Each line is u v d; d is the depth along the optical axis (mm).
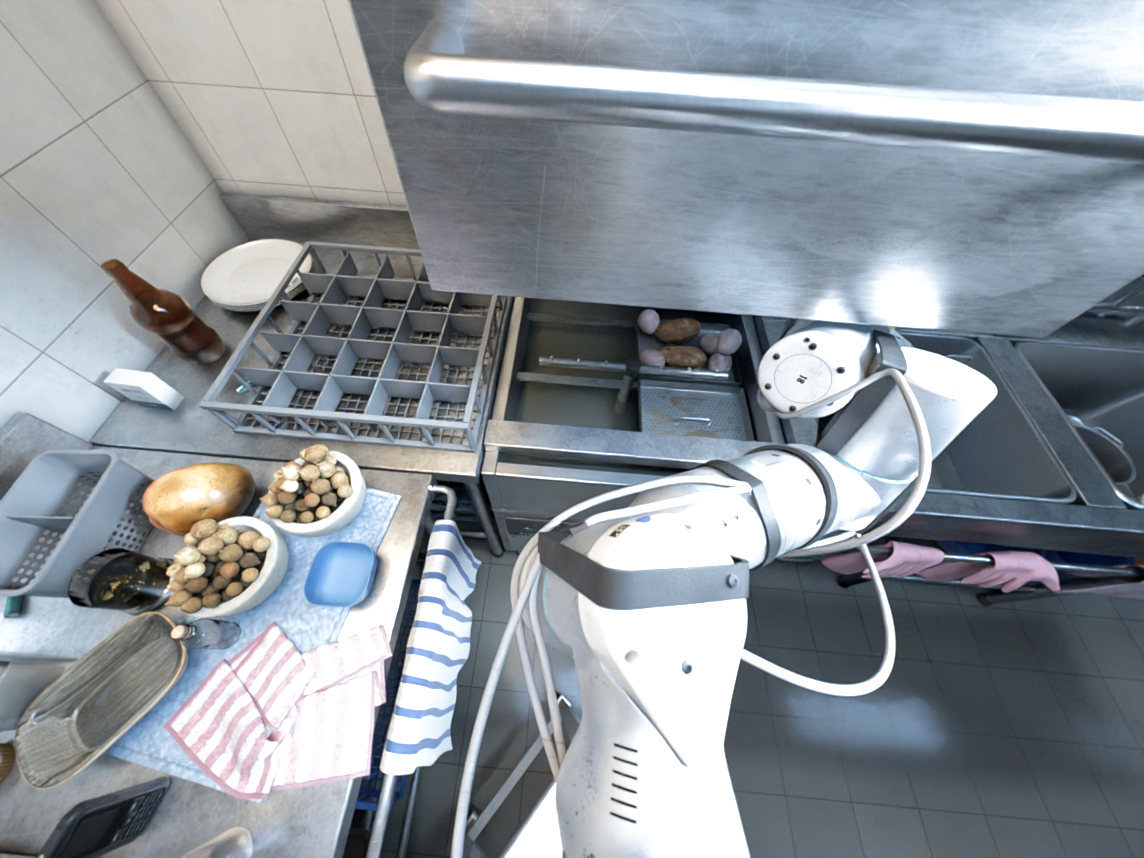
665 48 241
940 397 365
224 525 612
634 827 188
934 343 1028
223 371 757
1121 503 780
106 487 615
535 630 281
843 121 211
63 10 694
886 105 206
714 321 1242
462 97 215
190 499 618
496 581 1469
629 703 206
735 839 200
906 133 214
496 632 1382
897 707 1304
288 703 551
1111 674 1373
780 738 1252
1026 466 874
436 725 715
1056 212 304
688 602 210
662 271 376
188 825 506
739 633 219
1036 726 1289
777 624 1422
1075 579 1278
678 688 196
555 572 256
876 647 1394
